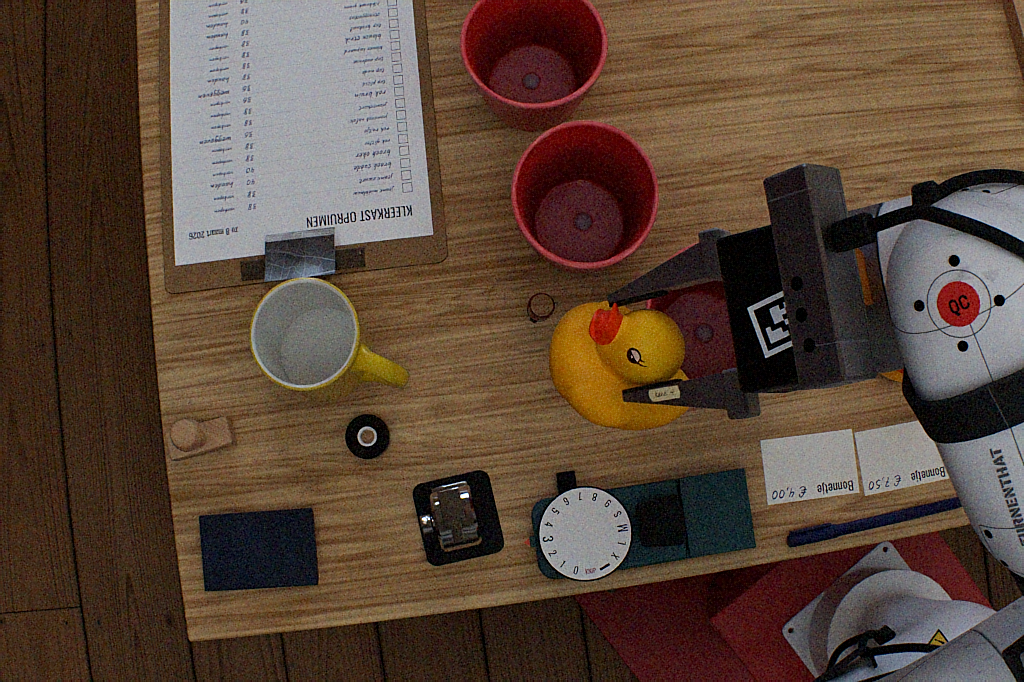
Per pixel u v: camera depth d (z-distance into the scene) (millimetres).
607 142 874
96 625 1645
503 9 900
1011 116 955
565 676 1628
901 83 960
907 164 949
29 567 1658
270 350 887
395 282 939
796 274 484
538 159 877
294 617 901
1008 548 464
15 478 1679
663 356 608
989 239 436
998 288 438
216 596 904
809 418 919
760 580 1047
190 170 953
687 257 599
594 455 917
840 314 472
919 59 964
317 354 924
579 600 1632
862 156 951
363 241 941
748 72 963
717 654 1618
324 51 966
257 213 946
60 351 1707
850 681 772
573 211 937
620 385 633
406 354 931
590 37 894
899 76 961
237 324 936
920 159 950
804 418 919
